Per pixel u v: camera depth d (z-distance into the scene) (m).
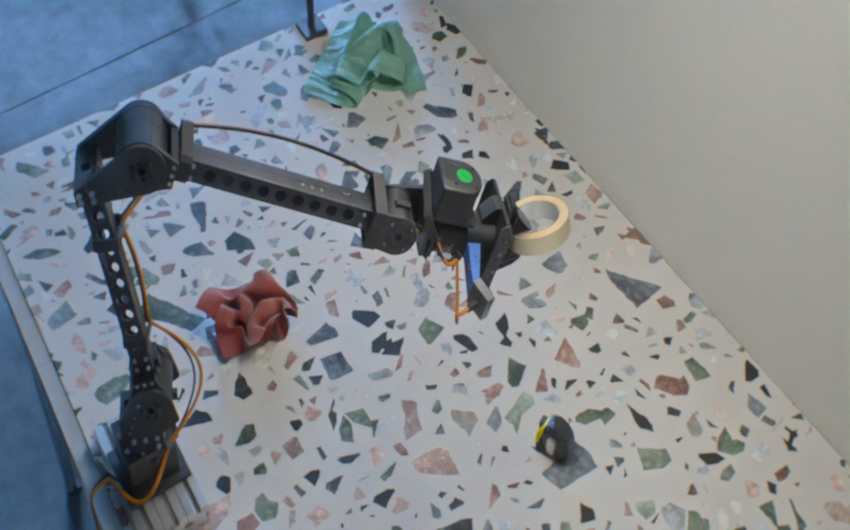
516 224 1.778
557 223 1.784
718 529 1.920
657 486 1.970
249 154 2.478
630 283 2.253
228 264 2.282
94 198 1.553
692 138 2.099
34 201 2.388
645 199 2.285
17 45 4.204
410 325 2.187
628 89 2.225
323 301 2.223
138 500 1.865
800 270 1.954
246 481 1.974
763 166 1.956
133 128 1.539
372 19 2.770
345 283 2.252
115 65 4.139
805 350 2.005
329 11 2.789
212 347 2.153
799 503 1.951
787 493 1.963
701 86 2.034
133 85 4.072
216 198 2.395
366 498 1.954
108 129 1.587
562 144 2.494
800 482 1.976
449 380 2.107
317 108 2.571
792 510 1.943
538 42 2.455
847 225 1.829
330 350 2.149
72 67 4.130
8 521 2.999
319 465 1.994
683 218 2.195
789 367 2.056
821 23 1.750
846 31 1.713
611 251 2.305
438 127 2.533
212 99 2.588
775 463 2.000
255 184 1.617
